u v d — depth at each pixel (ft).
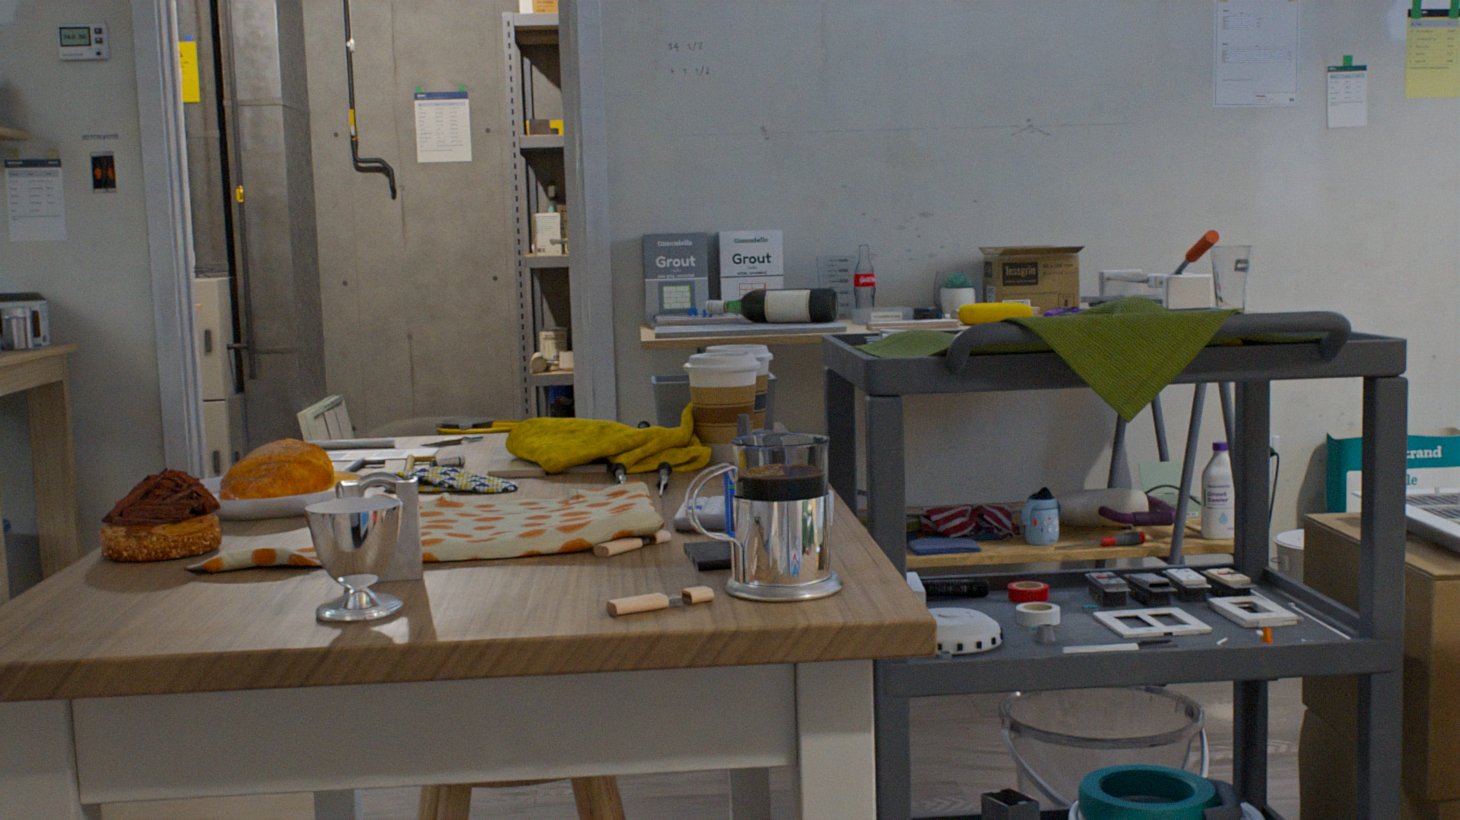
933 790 9.413
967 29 12.607
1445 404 13.243
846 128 12.630
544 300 21.472
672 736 3.744
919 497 13.020
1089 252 12.883
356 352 21.376
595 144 12.462
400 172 21.143
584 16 12.343
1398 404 5.963
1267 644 6.044
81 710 3.639
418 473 5.719
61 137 12.217
